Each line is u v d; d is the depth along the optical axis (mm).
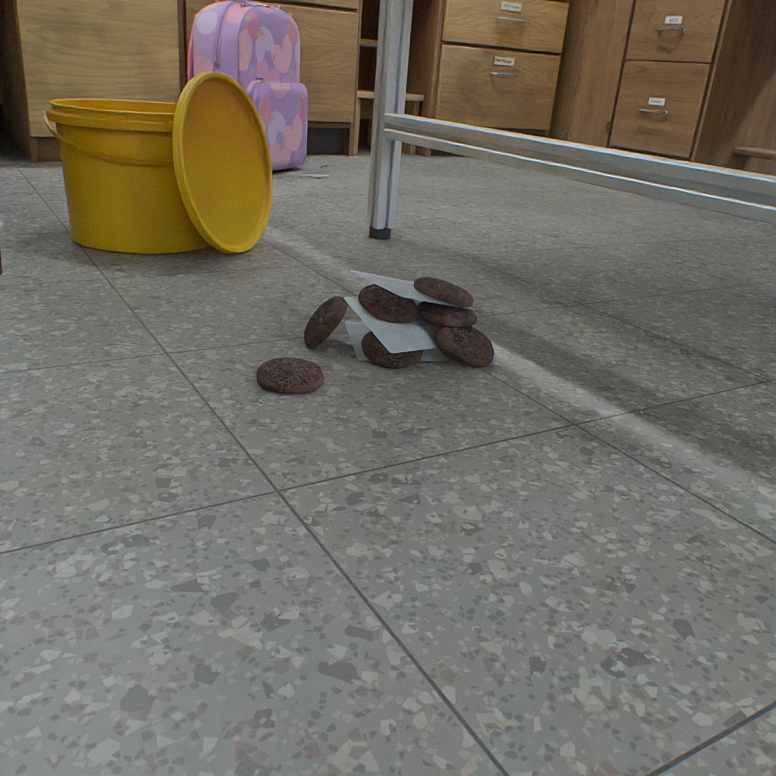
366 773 335
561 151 944
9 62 2041
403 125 1236
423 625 427
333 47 2395
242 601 435
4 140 2299
